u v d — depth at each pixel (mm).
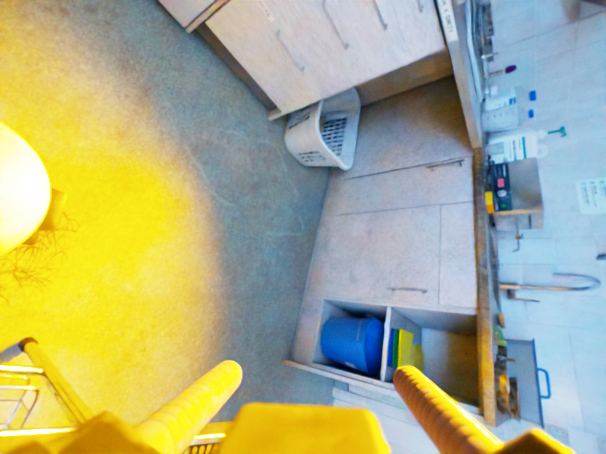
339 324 1400
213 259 1150
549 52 1442
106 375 829
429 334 1582
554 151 1668
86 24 860
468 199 1256
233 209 1253
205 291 1110
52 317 744
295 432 54
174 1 992
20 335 695
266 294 1372
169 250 1008
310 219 1718
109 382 833
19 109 726
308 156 1680
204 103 1176
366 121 1887
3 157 430
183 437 97
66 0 824
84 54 849
